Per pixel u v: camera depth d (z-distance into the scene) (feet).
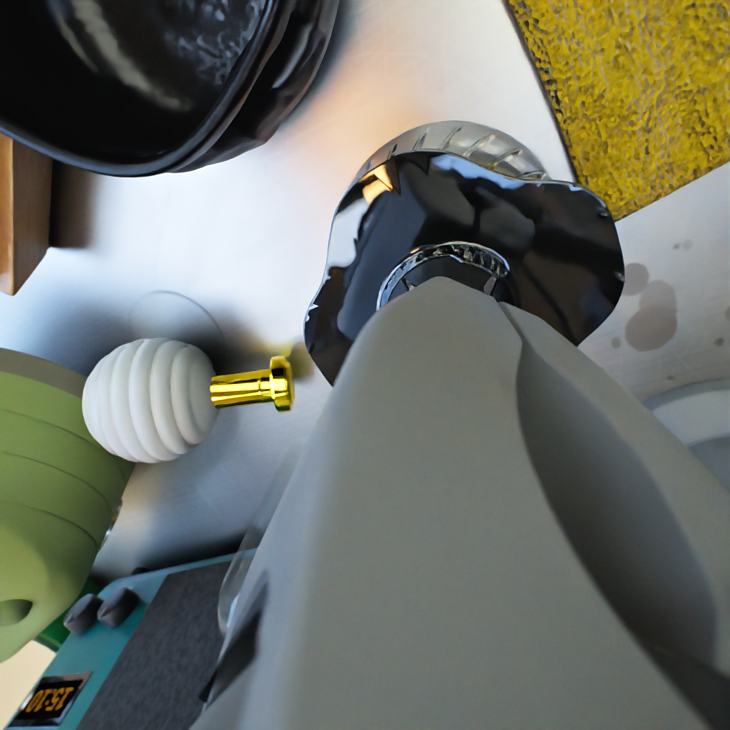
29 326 0.854
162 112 0.528
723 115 0.495
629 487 0.183
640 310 0.651
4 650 0.828
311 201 0.634
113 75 0.515
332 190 0.621
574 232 0.372
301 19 0.375
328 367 0.492
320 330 0.466
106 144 0.407
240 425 0.921
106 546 1.304
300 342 0.777
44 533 0.650
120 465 0.848
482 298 0.295
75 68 0.497
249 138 0.456
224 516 1.122
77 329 0.840
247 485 1.034
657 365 0.697
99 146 0.403
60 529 0.677
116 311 0.801
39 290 0.801
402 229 0.395
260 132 0.465
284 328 0.766
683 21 0.460
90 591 1.400
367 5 0.499
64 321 0.834
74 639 1.123
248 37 0.491
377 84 0.540
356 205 0.387
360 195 0.381
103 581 1.439
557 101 0.509
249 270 0.712
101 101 0.506
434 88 0.534
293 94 0.452
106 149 0.402
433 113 0.549
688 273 0.611
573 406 0.220
